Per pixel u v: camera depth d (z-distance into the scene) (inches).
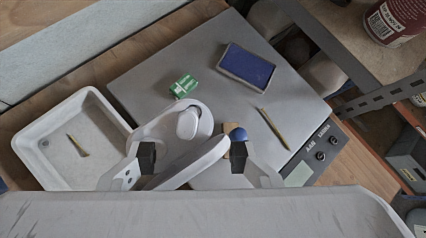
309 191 4.38
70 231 3.45
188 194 4.19
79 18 12.93
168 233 3.54
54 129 13.99
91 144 14.17
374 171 17.54
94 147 14.15
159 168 6.69
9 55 11.54
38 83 14.66
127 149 6.66
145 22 17.71
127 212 3.79
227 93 15.31
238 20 17.34
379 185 17.26
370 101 17.27
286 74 16.68
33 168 12.06
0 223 3.45
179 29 18.03
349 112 19.63
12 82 13.05
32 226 3.46
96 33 14.88
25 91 14.37
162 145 6.44
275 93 16.01
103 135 14.47
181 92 13.98
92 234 3.44
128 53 16.60
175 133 6.45
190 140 6.67
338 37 16.39
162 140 6.66
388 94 15.75
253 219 3.82
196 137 6.67
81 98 14.14
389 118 56.85
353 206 4.12
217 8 19.38
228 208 3.97
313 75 23.93
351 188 4.48
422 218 49.52
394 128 56.21
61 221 3.57
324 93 24.52
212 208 3.95
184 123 6.40
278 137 15.05
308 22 17.19
